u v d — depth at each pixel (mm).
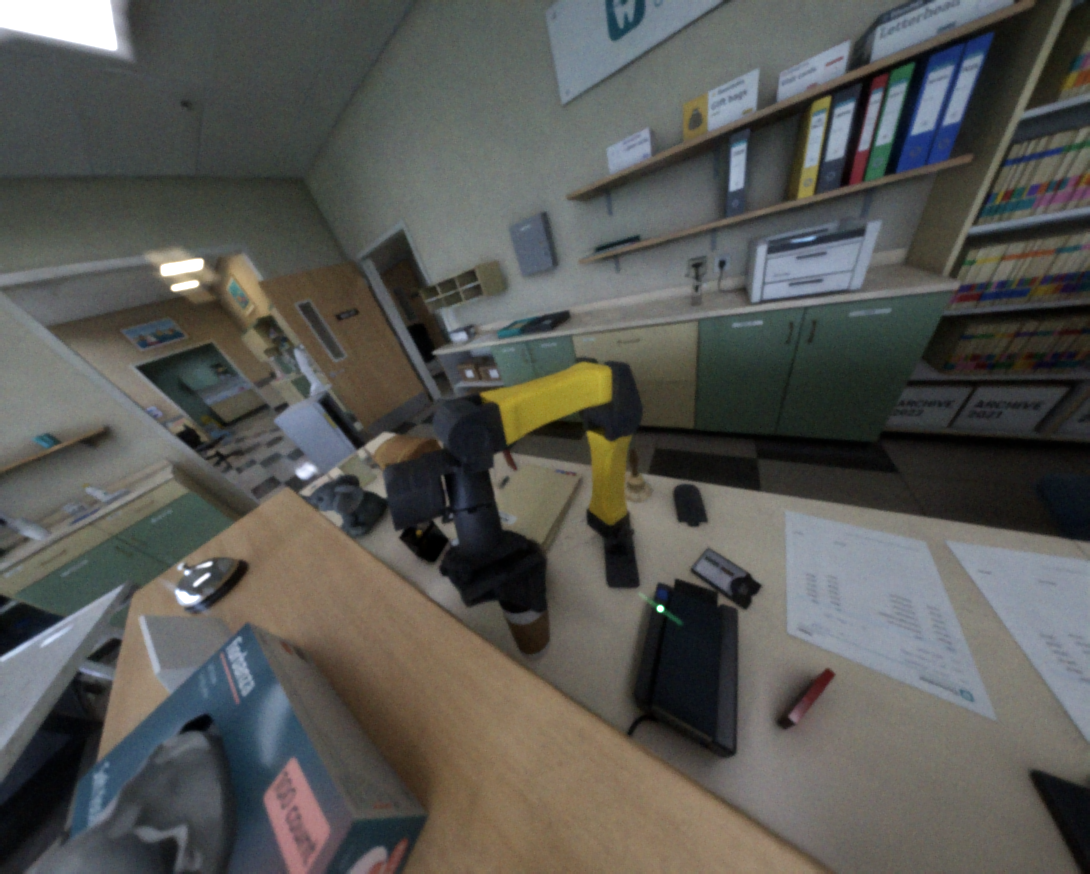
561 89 1389
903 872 232
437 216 2256
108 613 679
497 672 216
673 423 1853
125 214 1862
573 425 2452
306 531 461
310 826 121
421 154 1990
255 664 202
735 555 530
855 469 1313
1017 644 320
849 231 961
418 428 3443
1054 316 910
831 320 1125
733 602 466
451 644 244
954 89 752
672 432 1978
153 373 7660
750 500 617
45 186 1587
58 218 1640
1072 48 630
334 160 2398
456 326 2966
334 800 127
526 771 165
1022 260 853
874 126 870
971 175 842
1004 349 996
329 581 350
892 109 827
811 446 1511
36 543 1488
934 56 735
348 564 366
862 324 1080
